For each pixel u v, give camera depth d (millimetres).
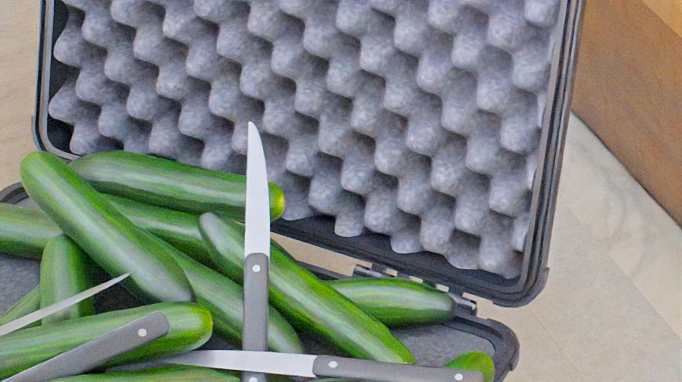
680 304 1552
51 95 1447
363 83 1354
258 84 1369
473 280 1336
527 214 1325
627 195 1688
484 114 1325
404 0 1322
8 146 1629
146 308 1194
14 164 1641
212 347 1297
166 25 1383
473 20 1314
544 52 1292
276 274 1265
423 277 1353
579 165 1727
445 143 1341
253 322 1227
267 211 1287
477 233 1334
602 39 1699
